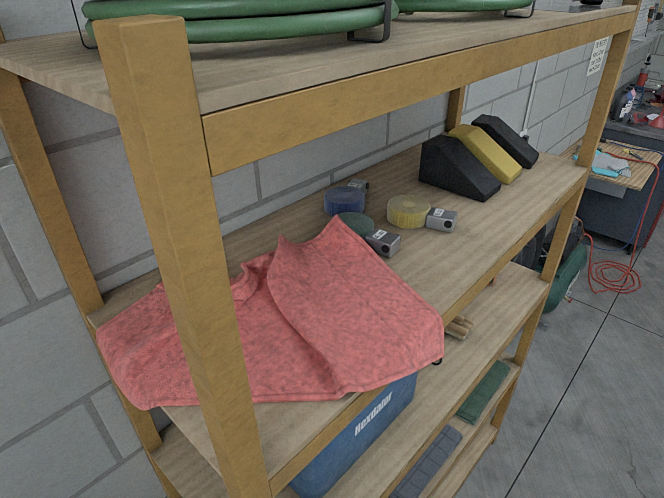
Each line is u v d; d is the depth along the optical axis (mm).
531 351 2326
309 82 294
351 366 574
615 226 3069
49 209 575
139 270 759
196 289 285
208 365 321
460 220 909
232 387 353
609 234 3121
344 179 1087
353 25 350
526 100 1860
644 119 2816
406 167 1148
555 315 2562
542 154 1222
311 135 312
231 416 366
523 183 1060
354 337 623
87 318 673
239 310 674
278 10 317
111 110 244
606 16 767
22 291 622
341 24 340
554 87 2084
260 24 316
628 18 893
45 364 689
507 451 1843
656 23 3436
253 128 271
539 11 699
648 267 2952
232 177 838
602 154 2480
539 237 1898
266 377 564
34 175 546
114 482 899
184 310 296
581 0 856
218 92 245
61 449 771
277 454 477
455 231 872
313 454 518
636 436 1877
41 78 317
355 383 546
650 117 2944
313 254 802
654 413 1973
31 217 595
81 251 630
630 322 2496
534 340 2394
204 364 319
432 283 732
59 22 533
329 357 565
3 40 468
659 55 3890
